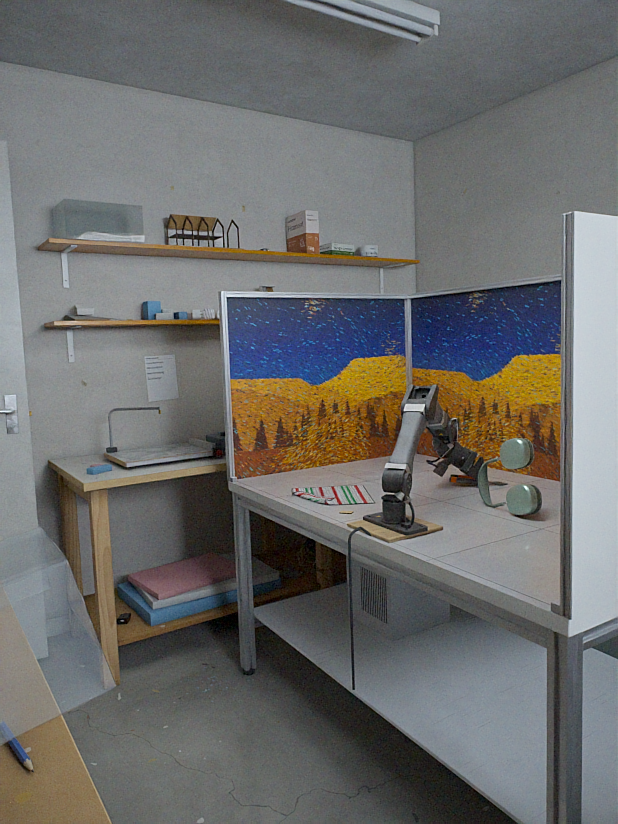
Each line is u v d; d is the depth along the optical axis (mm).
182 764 1871
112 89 2751
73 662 2510
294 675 2353
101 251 2709
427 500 1938
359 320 2586
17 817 520
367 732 1993
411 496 1994
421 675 1879
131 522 2922
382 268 3634
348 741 1952
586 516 1090
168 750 1938
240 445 2341
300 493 2029
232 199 3097
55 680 2377
